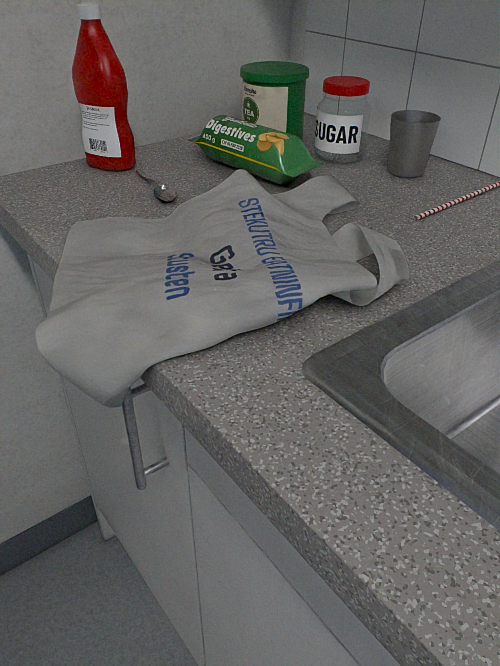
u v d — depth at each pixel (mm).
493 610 296
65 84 836
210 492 584
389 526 337
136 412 701
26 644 1144
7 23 752
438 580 309
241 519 539
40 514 1252
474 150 817
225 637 753
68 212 697
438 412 584
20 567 1280
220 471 538
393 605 298
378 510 346
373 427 400
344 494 356
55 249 618
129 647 1141
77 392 954
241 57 997
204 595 761
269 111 864
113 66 732
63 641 1149
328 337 490
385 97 909
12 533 1228
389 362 472
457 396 597
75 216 688
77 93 763
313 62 1006
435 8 786
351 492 357
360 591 316
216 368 455
